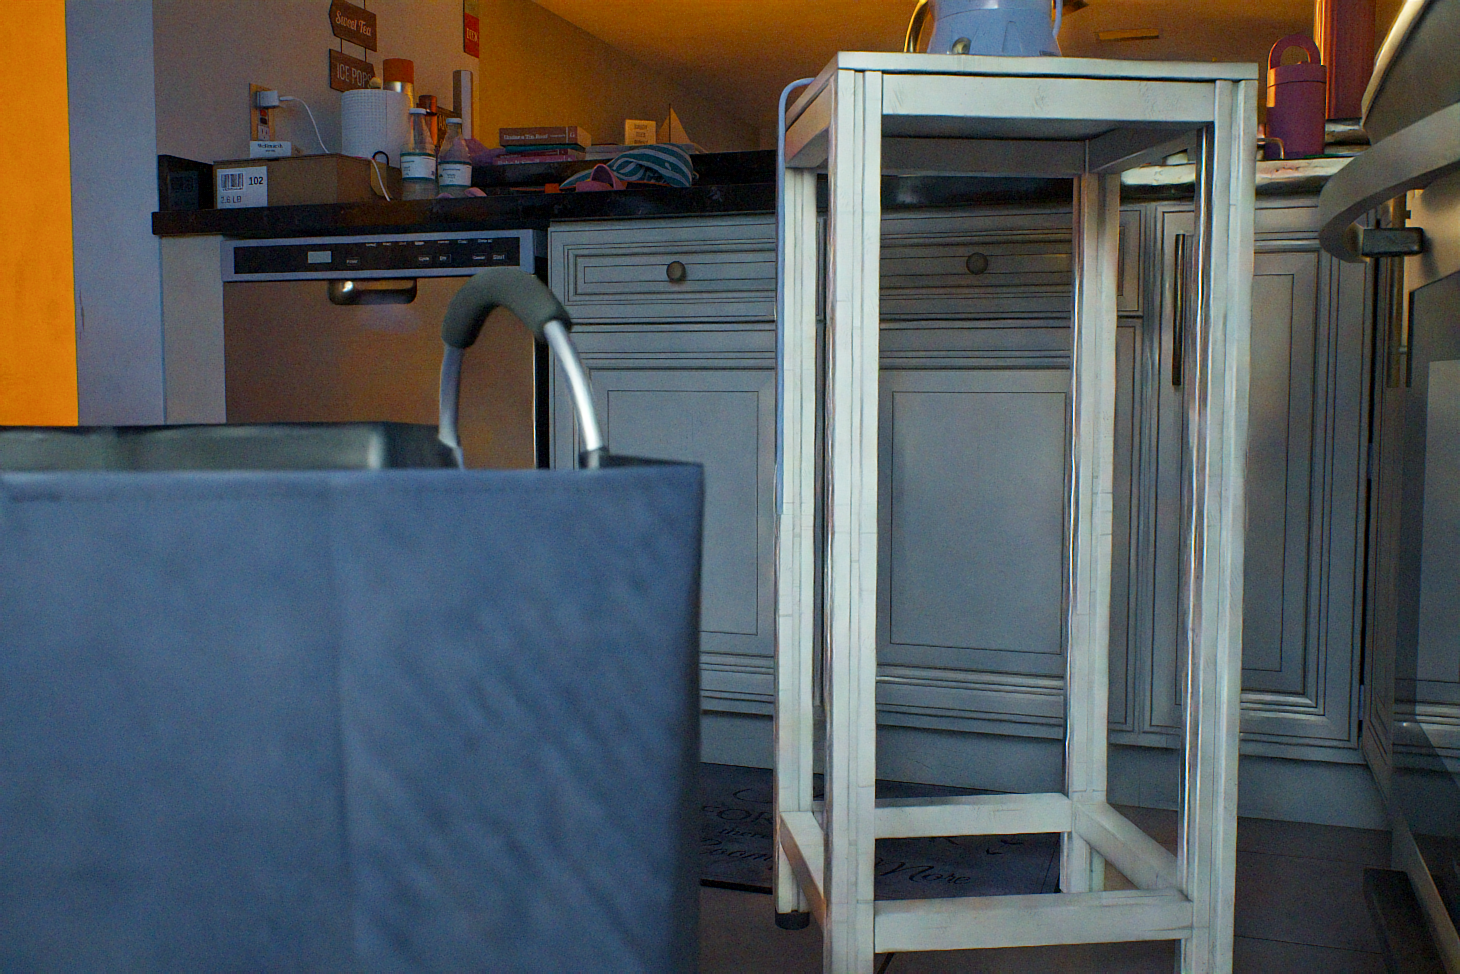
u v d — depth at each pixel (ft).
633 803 1.478
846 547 4.066
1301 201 6.017
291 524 1.229
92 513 1.124
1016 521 6.519
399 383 7.509
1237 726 4.246
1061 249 6.379
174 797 1.179
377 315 7.525
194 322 7.975
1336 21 7.870
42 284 13.096
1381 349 5.829
